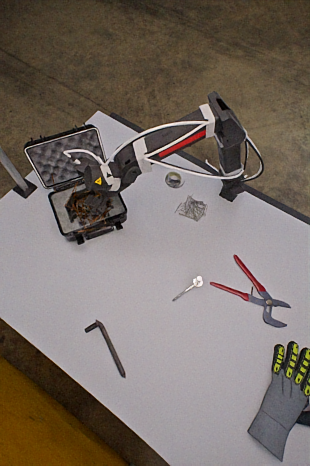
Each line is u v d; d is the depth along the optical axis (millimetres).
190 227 1003
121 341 845
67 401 1560
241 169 872
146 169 714
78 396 1569
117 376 808
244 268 929
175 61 2724
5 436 954
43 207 1030
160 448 743
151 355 830
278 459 742
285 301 900
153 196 1056
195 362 824
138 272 932
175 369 816
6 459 868
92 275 927
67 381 1598
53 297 897
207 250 968
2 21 2906
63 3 3056
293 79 2633
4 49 2748
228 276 931
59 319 869
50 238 980
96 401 1560
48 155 885
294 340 853
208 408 779
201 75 2648
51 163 914
